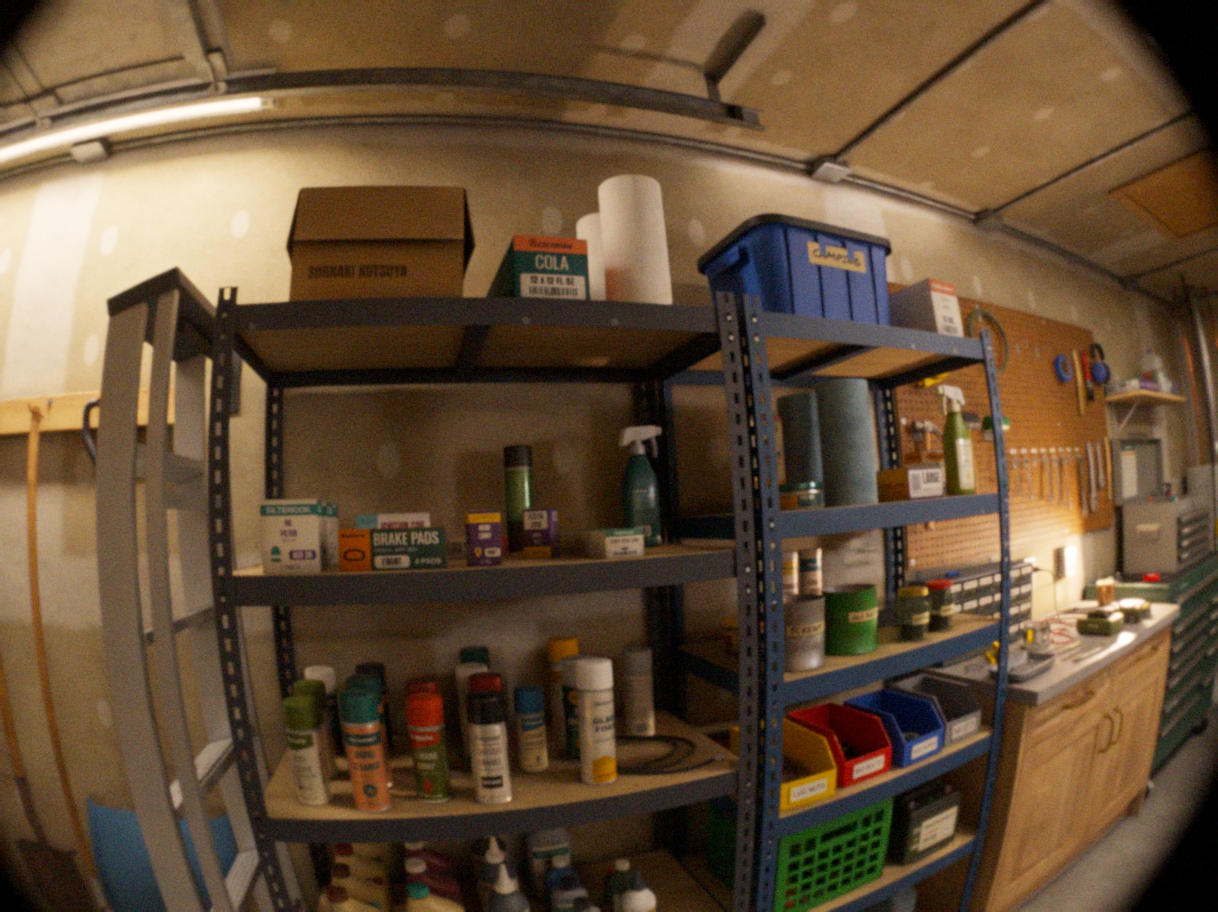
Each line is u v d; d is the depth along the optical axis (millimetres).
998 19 953
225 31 904
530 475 1407
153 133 1276
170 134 1300
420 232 1047
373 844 1207
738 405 1130
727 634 1389
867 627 1233
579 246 1108
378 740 957
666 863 1392
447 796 996
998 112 1337
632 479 1378
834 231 1300
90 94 898
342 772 1096
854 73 1300
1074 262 2227
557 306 1064
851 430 1249
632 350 1398
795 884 1114
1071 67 1028
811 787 1131
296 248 1000
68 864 982
